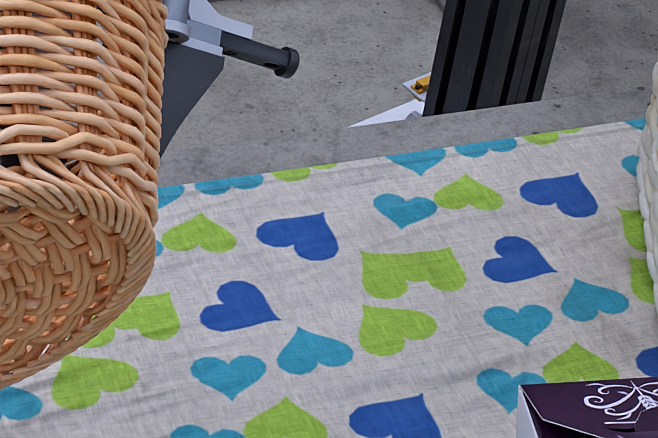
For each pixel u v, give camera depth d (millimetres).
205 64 660
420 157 936
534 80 1239
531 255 874
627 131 970
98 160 493
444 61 1236
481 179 924
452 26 1217
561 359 812
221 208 887
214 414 767
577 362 811
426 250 872
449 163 933
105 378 780
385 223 887
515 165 936
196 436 755
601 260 875
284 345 807
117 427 755
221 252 859
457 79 1229
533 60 1214
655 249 841
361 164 927
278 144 937
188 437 754
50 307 547
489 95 1205
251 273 848
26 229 497
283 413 770
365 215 891
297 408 773
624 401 648
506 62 1192
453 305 839
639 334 830
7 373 585
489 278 857
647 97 1001
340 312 829
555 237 887
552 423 644
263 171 917
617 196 920
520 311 838
